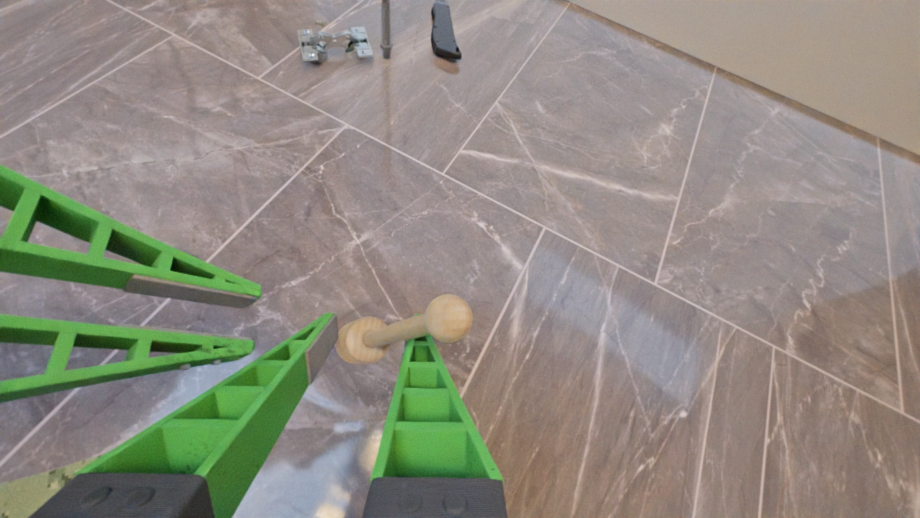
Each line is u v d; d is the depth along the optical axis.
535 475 0.334
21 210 0.090
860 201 0.560
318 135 0.479
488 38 0.623
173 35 0.527
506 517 0.072
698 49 0.669
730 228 0.501
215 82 0.497
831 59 0.595
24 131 0.425
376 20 0.605
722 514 0.340
